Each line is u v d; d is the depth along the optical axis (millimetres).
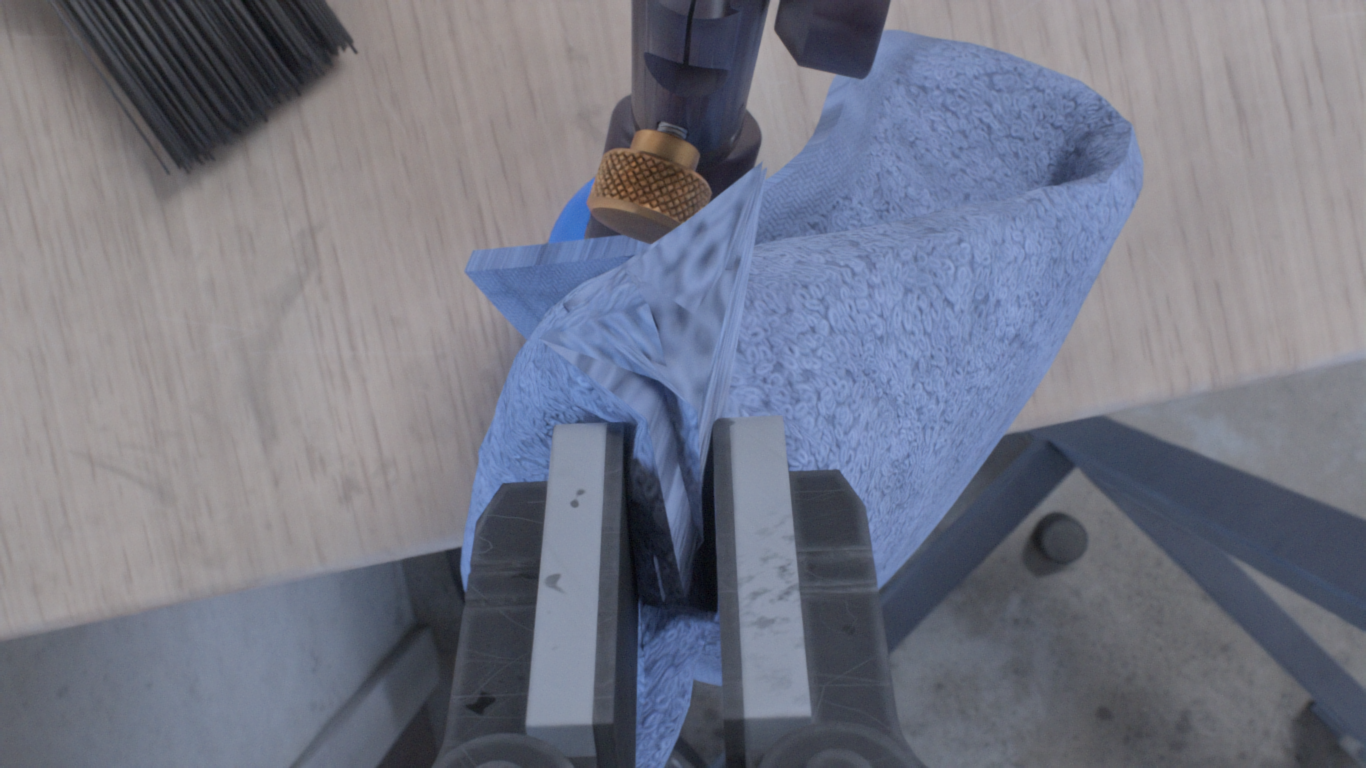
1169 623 1213
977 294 177
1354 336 303
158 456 315
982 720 1226
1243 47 299
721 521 124
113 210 311
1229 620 1211
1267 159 301
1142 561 1210
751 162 208
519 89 305
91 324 313
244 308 311
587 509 126
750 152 207
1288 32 299
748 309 151
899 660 1225
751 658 113
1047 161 229
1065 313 207
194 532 316
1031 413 307
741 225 144
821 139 198
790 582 119
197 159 306
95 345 313
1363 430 1195
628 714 125
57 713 634
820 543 127
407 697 1125
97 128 309
